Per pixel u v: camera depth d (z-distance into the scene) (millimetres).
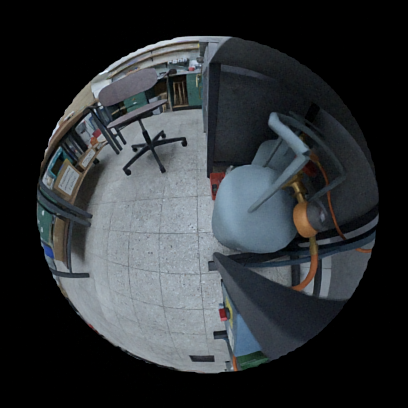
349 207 156
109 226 572
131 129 1274
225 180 273
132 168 809
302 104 202
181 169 785
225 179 276
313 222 97
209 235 583
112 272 430
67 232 267
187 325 328
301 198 133
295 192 140
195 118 1271
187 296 428
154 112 1437
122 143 1061
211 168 647
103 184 740
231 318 120
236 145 554
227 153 617
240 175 252
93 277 361
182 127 1120
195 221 616
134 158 713
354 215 122
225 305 191
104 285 362
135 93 370
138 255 511
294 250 348
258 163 401
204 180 741
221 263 223
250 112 344
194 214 634
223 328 319
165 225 600
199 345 229
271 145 335
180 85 1108
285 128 68
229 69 149
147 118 1462
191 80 898
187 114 1380
